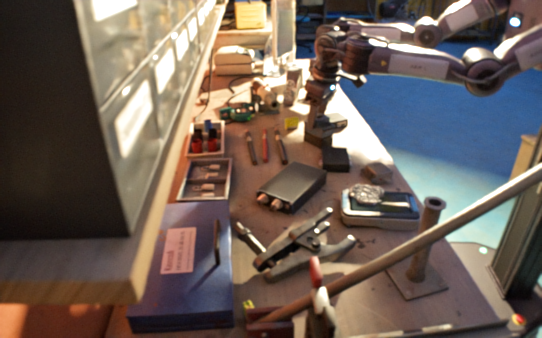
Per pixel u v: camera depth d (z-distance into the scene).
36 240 0.211
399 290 0.577
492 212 2.181
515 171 2.256
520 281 1.257
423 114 3.541
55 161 0.185
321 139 0.990
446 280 0.594
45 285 0.184
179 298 0.525
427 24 1.152
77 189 0.195
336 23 1.244
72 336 0.439
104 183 0.194
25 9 0.147
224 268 0.577
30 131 0.176
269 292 0.587
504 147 2.929
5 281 0.182
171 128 0.348
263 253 0.611
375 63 0.825
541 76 4.816
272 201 0.770
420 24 1.165
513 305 1.269
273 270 0.593
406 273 0.602
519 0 0.912
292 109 1.260
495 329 0.367
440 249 0.659
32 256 0.199
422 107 3.703
